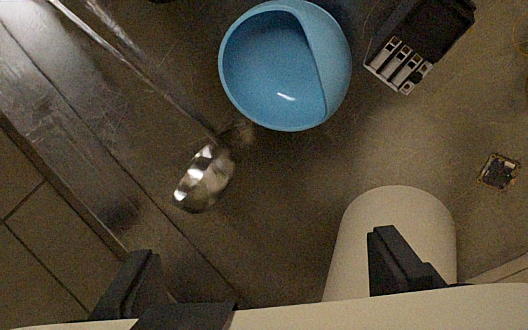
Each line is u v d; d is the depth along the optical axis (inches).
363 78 21.44
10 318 19.28
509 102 20.28
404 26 17.27
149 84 23.37
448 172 22.38
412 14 17.38
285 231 26.00
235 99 20.90
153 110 24.67
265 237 26.48
